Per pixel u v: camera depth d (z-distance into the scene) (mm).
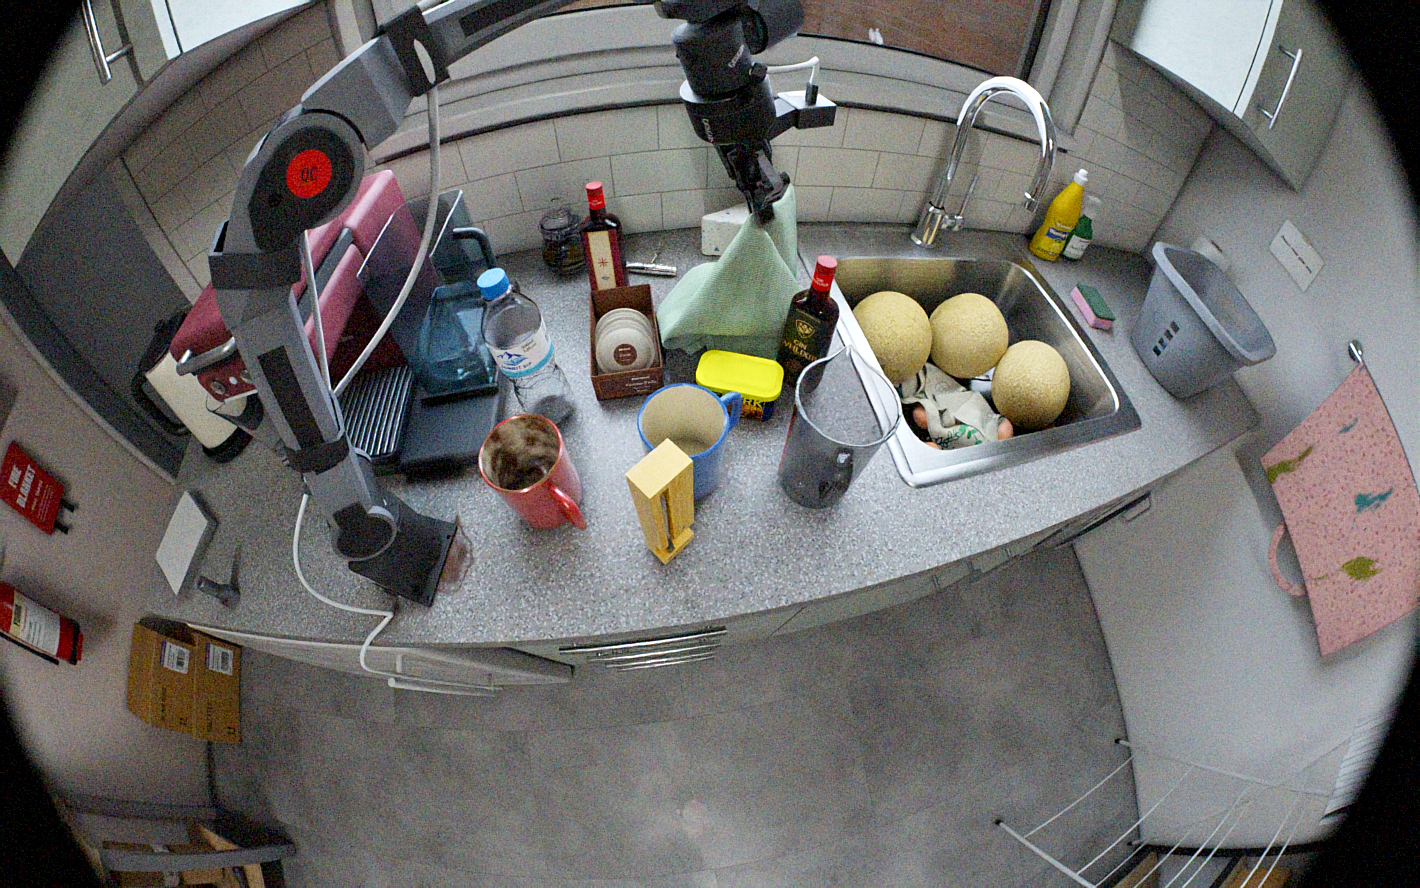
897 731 1038
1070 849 703
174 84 151
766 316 503
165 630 758
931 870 776
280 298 166
